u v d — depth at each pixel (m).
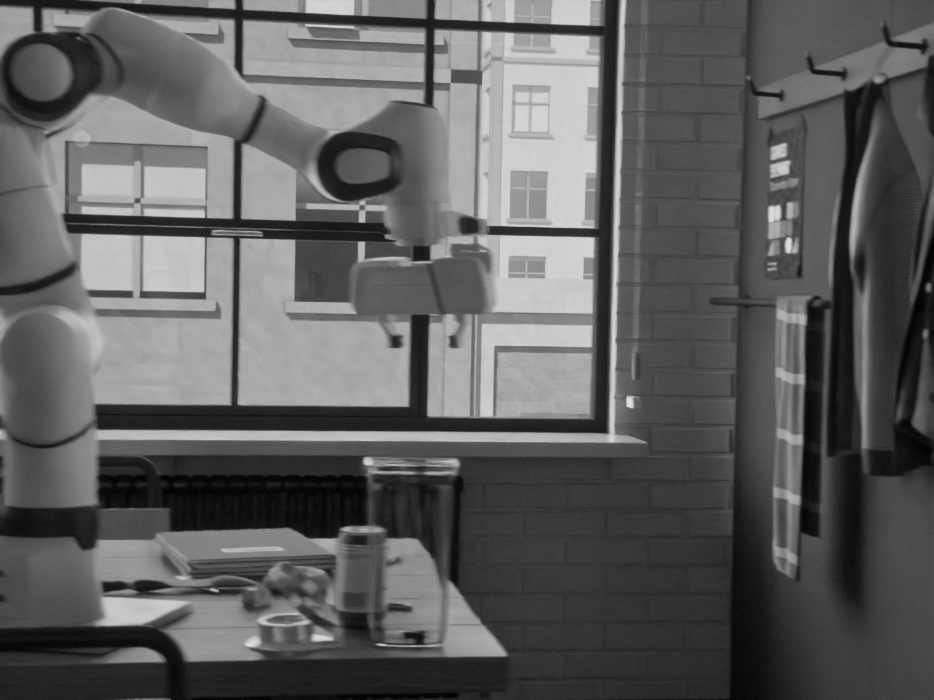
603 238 4.616
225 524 4.412
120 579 2.512
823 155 3.945
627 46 4.528
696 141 4.573
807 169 4.048
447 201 2.251
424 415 4.569
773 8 4.325
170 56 2.140
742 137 4.582
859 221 3.275
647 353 4.562
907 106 3.482
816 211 3.981
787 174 4.181
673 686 4.603
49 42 2.061
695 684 4.612
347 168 2.191
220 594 2.401
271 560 2.551
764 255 4.346
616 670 4.578
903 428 3.021
